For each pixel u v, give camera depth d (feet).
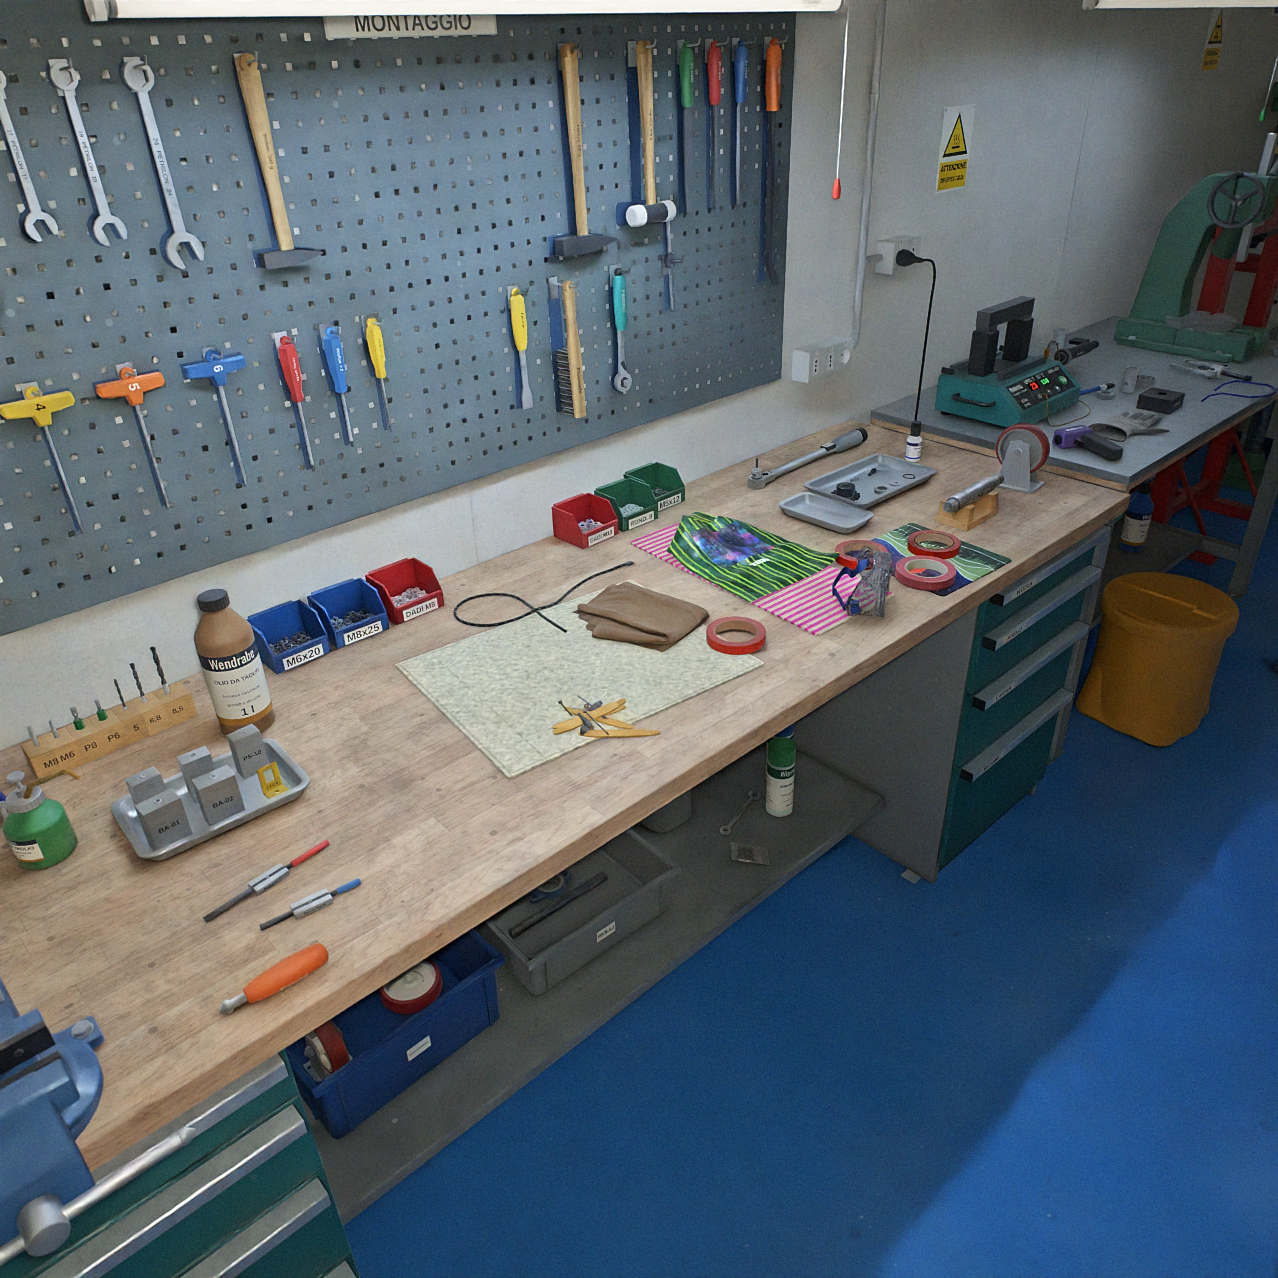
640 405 7.367
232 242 5.040
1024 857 8.375
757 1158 6.188
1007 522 7.148
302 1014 3.681
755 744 5.154
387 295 5.708
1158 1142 6.196
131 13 3.353
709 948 7.638
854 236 8.416
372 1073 5.724
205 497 5.412
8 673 5.098
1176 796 8.979
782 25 6.985
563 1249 5.755
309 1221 4.321
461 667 5.665
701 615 5.957
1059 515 7.223
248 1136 3.880
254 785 4.807
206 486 5.395
